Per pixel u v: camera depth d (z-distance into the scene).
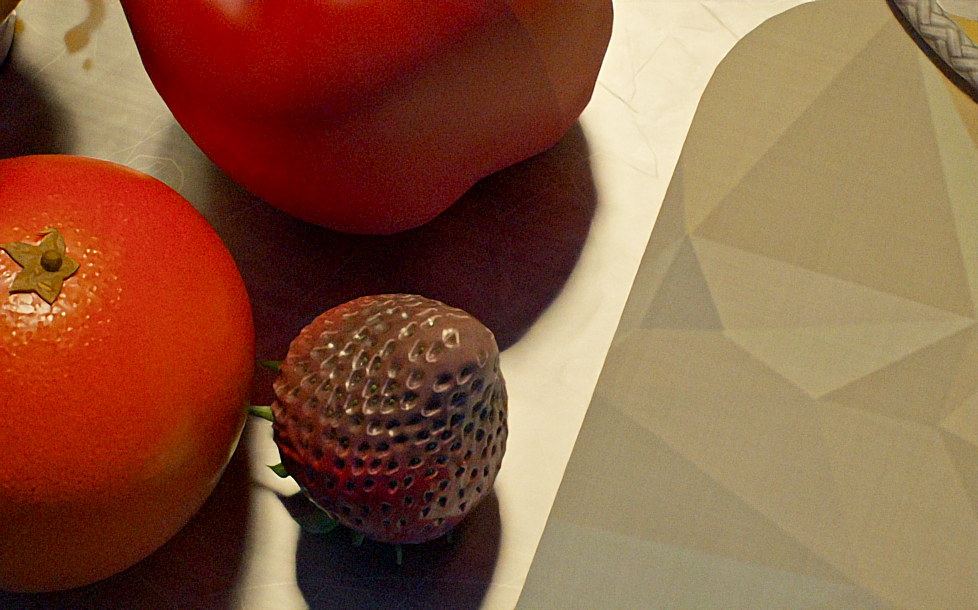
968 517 0.443
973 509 0.443
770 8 0.481
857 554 0.441
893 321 0.455
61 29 0.486
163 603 0.447
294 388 0.422
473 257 0.467
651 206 0.469
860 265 0.459
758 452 0.448
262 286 0.467
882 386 0.451
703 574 0.441
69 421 0.398
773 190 0.465
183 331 0.408
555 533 0.445
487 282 0.465
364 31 0.407
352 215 0.437
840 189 0.465
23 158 0.423
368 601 0.446
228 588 0.447
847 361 0.453
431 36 0.410
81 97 0.481
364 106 0.412
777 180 0.466
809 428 0.449
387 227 0.446
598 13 0.433
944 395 0.450
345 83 0.409
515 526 0.449
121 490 0.405
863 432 0.449
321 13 0.407
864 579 0.440
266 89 0.411
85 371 0.399
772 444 0.449
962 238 0.460
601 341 0.460
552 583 0.442
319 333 0.424
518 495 0.451
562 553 0.443
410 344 0.413
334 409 0.416
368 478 0.417
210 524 0.452
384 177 0.427
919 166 0.465
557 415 0.456
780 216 0.463
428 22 0.409
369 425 0.414
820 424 0.449
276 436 0.427
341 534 0.450
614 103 0.476
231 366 0.417
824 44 0.475
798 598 0.439
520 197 0.471
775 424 0.450
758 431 0.450
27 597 0.449
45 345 0.398
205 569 0.449
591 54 0.435
